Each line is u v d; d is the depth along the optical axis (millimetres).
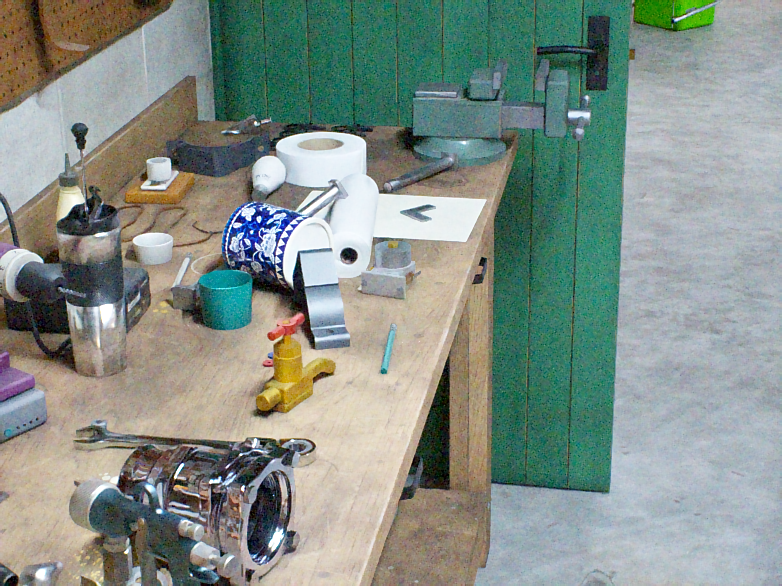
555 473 3384
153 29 2755
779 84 6901
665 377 3957
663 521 3268
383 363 1859
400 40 3093
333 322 1946
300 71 3162
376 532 1500
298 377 1757
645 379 3947
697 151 5907
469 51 3072
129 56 2635
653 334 4224
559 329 3255
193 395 1800
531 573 3081
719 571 3078
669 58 7424
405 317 2018
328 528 1507
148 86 2744
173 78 2886
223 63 3175
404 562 2791
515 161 3137
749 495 3368
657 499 3357
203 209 2458
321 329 1941
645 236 4989
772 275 4638
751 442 3606
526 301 3247
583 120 2642
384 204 2466
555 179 3134
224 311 1973
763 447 3581
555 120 2642
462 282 2135
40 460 1651
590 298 3214
